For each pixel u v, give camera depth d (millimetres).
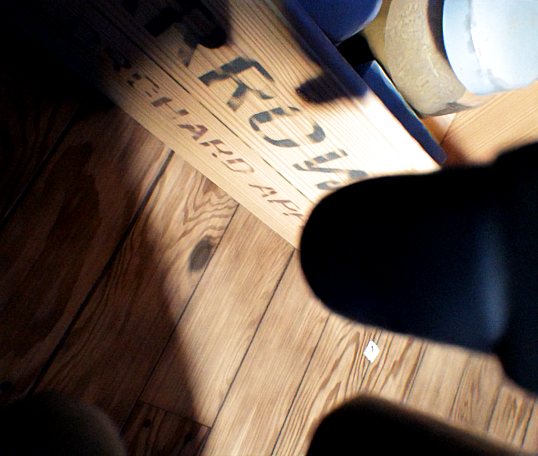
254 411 410
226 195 386
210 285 382
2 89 304
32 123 312
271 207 360
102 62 286
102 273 338
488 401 578
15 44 307
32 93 312
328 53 181
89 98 329
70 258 327
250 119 251
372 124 202
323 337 446
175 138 334
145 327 356
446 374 539
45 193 317
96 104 331
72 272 328
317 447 50
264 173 308
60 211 322
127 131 343
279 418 424
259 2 173
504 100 480
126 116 342
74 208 326
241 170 324
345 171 250
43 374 322
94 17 245
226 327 392
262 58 200
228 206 388
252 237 401
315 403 444
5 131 305
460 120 507
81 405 51
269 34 185
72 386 332
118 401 349
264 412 415
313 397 443
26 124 311
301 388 435
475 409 566
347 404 52
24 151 310
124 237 344
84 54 290
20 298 313
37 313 318
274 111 232
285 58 192
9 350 312
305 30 176
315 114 216
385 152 215
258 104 234
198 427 383
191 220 371
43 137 316
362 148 222
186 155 354
